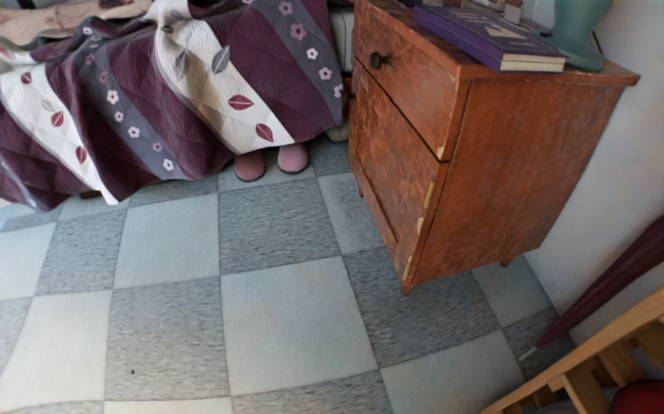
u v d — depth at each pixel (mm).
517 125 428
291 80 815
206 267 821
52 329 656
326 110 901
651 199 428
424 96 454
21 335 633
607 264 533
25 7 2275
